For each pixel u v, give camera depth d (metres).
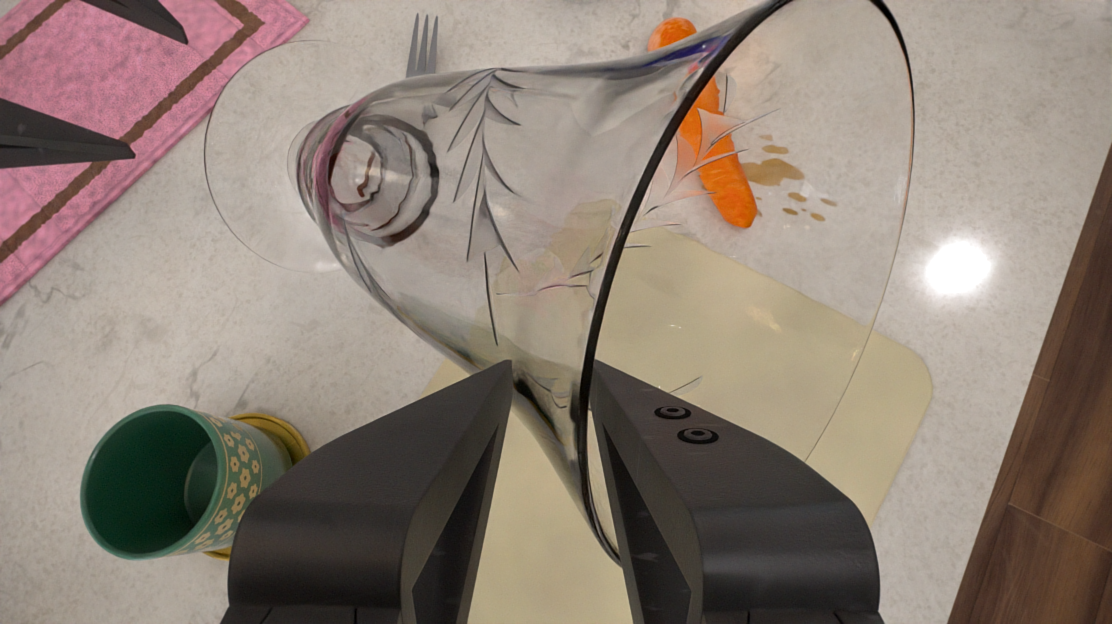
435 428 0.098
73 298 0.506
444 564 0.107
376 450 0.089
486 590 0.409
